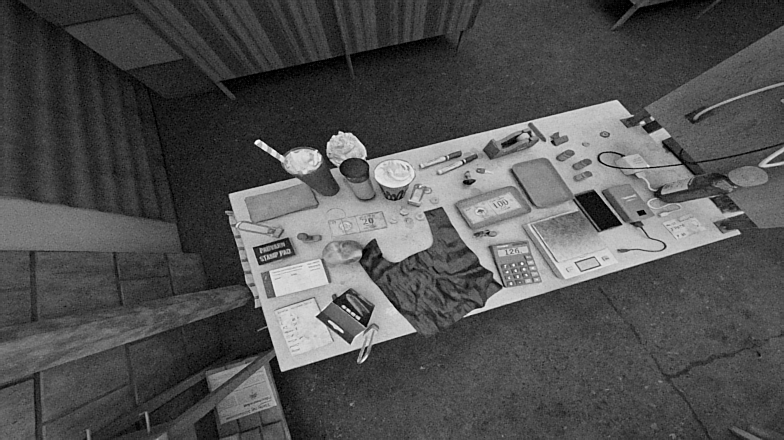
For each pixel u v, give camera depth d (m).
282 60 1.363
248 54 1.276
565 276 0.437
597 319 1.169
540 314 1.177
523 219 0.493
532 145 0.527
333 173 0.526
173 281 1.044
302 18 1.174
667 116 0.484
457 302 0.426
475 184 0.517
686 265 1.243
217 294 1.007
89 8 1.013
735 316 1.171
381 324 0.436
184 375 0.911
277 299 0.450
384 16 1.273
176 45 1.140
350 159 0.349
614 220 0.482
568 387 1.086
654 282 1.219
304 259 0.471
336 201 0.506
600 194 0.509
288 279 0.453
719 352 1.125
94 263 0.801
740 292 1.203
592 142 0.546
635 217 0.471
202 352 1.022
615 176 0.521
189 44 1.151
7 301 0.595
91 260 0.797
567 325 1.162
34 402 0.567
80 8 1.005
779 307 1.182
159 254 1.039
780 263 1.244
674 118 0.475
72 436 0.595
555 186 0.510
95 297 0.763
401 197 0.486
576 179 0.513
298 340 0.423
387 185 0.385
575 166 0.518
